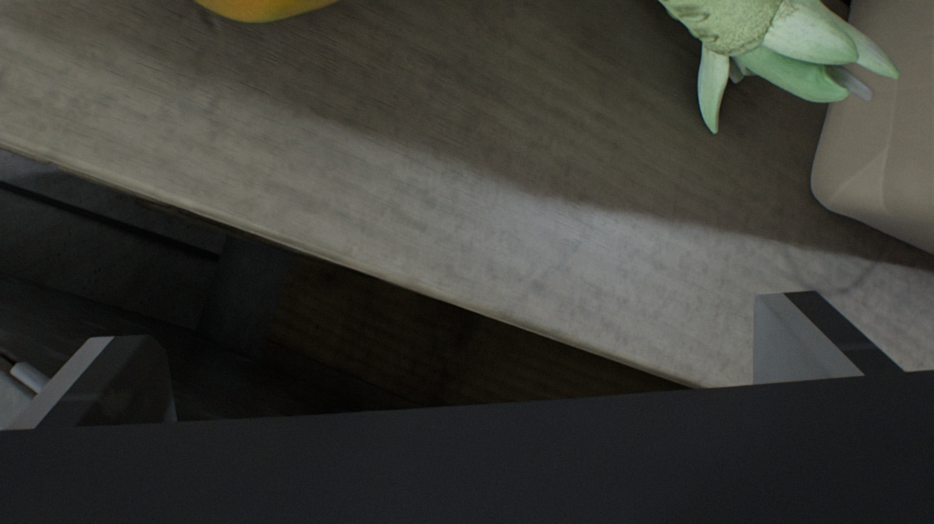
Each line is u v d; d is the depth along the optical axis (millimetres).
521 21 305
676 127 342
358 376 963
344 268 850
